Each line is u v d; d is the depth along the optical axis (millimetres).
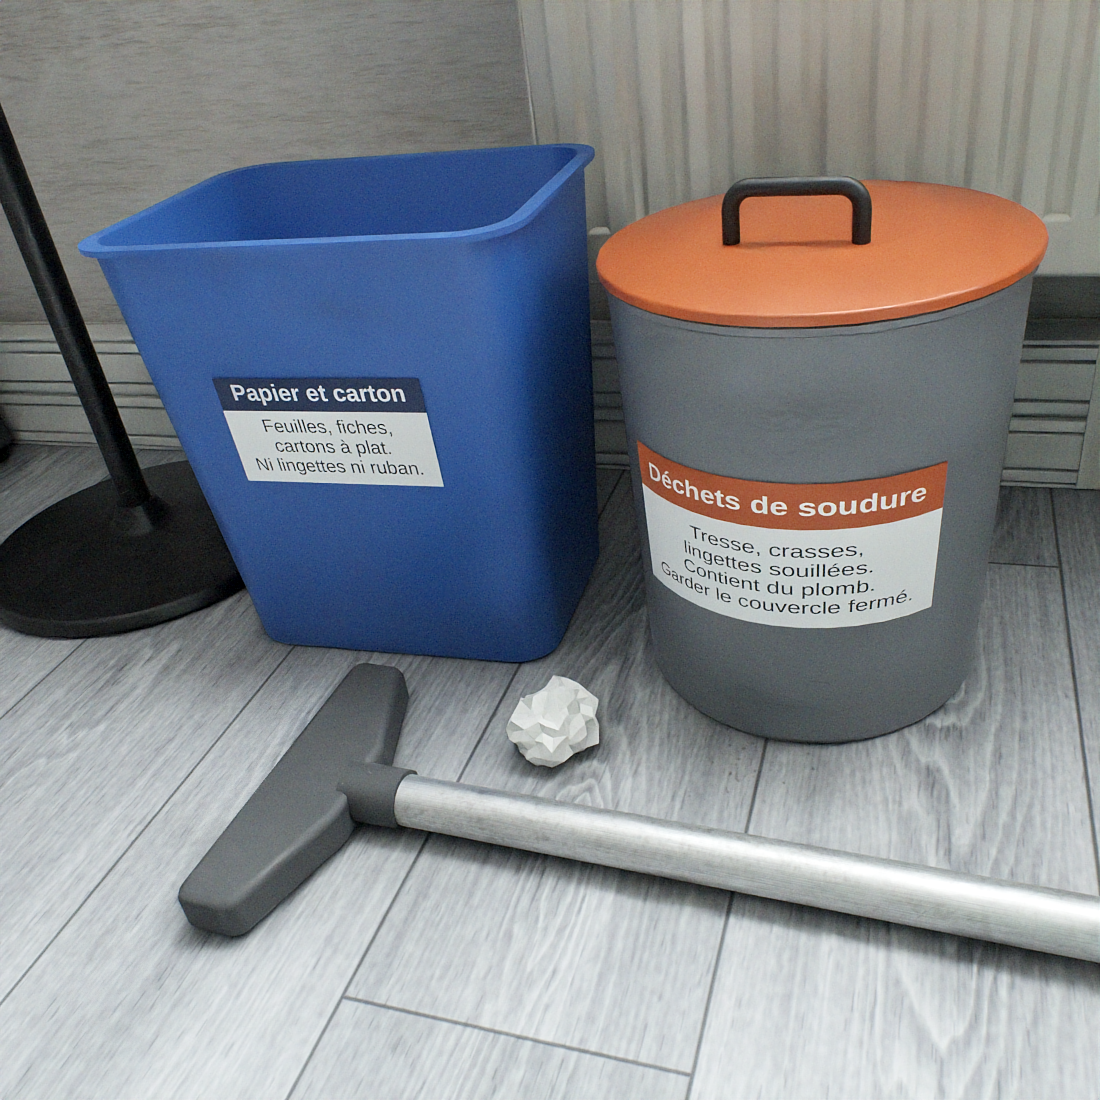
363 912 612
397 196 805
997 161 723
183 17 955
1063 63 681
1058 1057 493
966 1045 503
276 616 827
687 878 583
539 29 770
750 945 563
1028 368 859
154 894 643
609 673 770
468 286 610
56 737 783
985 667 727
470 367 642
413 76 923
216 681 818
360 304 635
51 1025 572
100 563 948
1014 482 919
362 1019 553
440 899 614
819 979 541
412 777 650
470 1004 553
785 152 760
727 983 546
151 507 983
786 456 564
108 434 940
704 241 590
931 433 559
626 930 580
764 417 555
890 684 655
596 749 704
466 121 931
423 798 636
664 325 561
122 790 725
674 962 560
